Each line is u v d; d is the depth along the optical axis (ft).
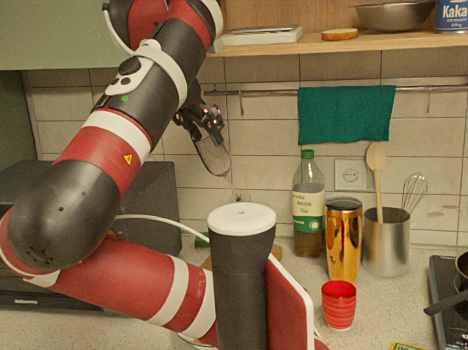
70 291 2.457
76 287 2.453
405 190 4.551
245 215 2.009
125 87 2.185
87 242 1.947
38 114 5.229
